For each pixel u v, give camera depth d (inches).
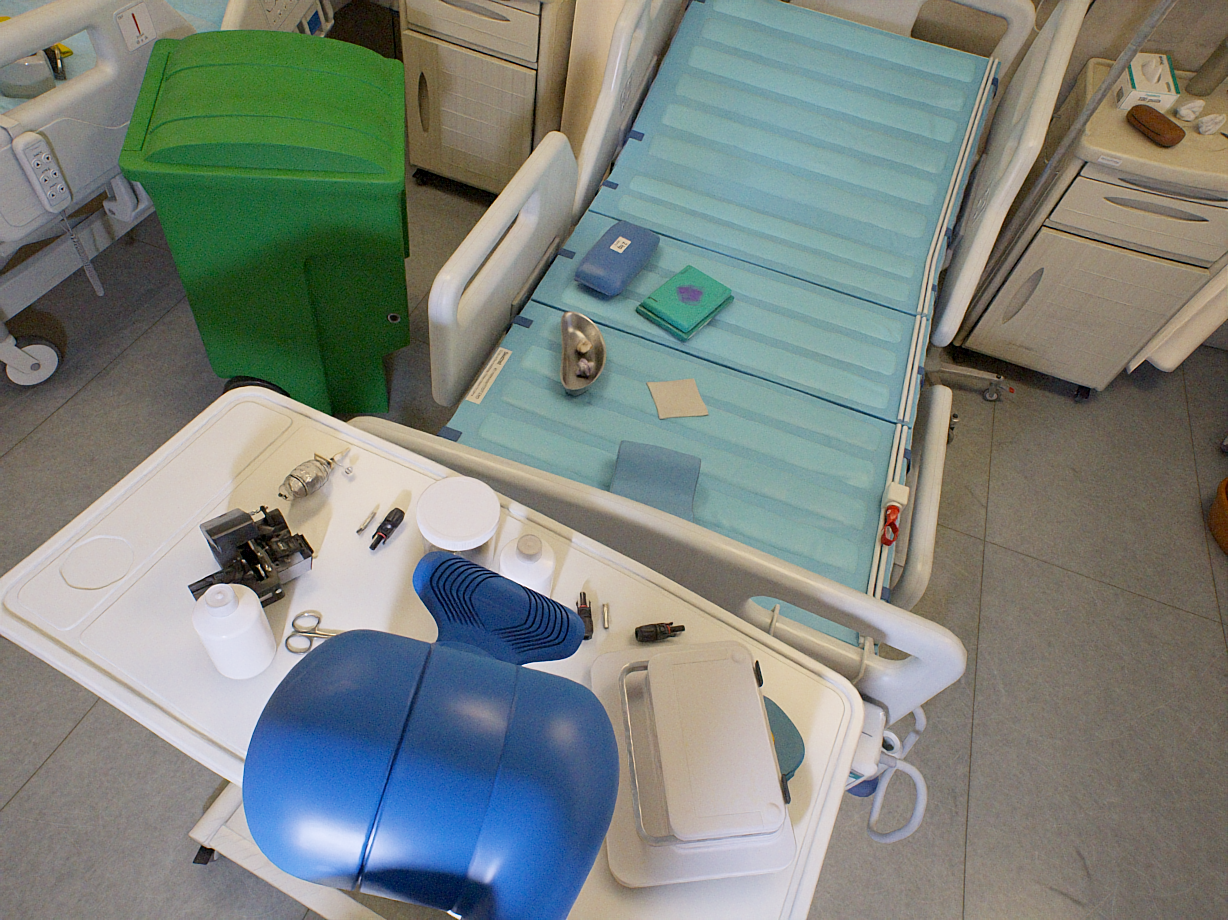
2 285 81.22
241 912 61.39
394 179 67.16
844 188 82.80
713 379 66.32
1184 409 108.22
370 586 37.88
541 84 99.74
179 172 64.20
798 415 65.07
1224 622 88.47
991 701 79.26
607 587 39.37
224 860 63.21
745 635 38.86
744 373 67.87
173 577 37.00
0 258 82.50
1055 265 93.40
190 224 68.47
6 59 65.51
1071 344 99.75
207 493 39.81
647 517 43.76
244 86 68.58
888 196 82.52
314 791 8.36
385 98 73.23
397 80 76.14
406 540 39.57
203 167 64.85
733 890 32.08
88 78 72.35
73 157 72.40
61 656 34.28
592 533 45.69
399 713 8.75
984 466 97.79
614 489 56.62
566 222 79.53
